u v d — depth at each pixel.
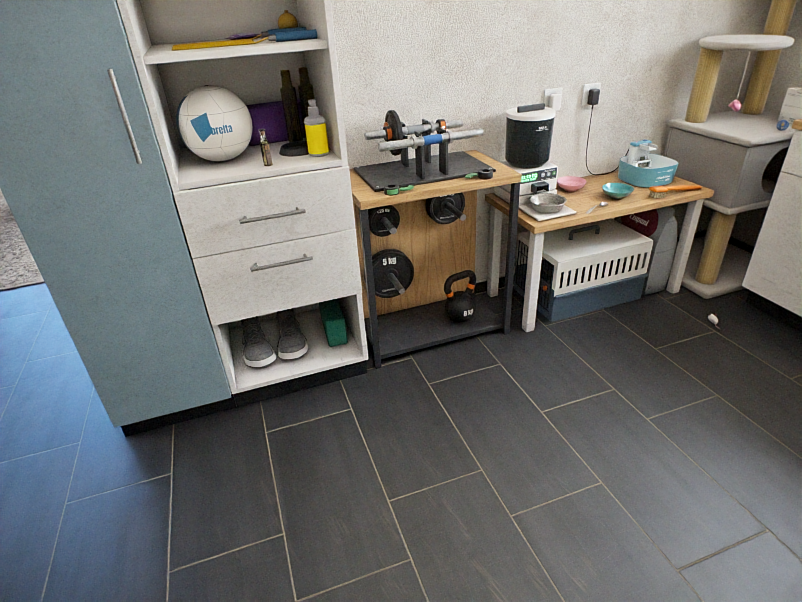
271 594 1.296
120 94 1.252
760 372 1.911
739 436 1.656
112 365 1.581
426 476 1.583
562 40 2.030
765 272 2.127
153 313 1.546
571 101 2.174
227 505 1.529
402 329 2.180
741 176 2.093
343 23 1.739
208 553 1.400
